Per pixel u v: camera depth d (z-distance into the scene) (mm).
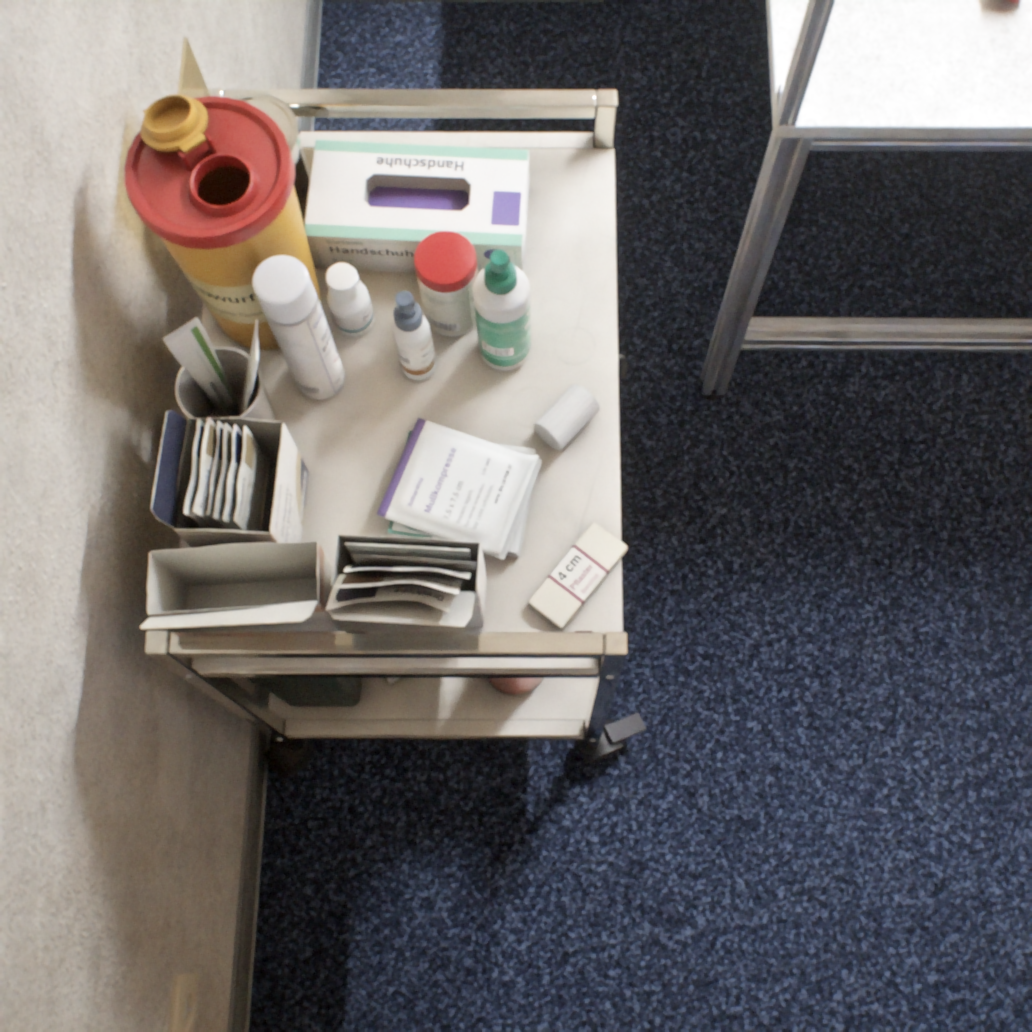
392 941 1719
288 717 1608
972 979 1703
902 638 1854
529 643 1110
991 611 1867
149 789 1300
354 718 1607
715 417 1969
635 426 1964
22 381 982
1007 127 1284
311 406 1263
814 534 1907
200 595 1199
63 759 1067
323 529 1221
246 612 1064
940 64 1308
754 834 1764
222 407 1226
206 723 1518
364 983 1702
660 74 2176
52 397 1042
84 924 1118
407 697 1616
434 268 1186
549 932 1723
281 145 1070
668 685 1832
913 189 2101
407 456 1219
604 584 1202
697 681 1834
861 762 1796
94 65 1140
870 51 1313
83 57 1114
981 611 1867
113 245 1189
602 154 1357
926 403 1976
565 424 1216
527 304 1170
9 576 959
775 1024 1685
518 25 2209
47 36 1034
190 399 1200
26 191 991
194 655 1117
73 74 1090
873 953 1713
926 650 1848
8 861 960
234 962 1652
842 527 1910
